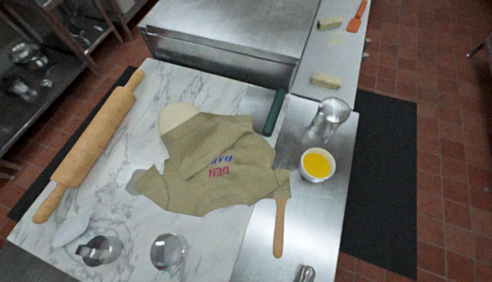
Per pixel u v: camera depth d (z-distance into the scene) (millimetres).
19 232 454
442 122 1555
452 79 1732
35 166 1542
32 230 455
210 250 422
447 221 1254
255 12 601
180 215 456
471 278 1119
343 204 475
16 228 458
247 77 639
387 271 1153
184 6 630
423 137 1506
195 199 466
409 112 1602
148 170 492
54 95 1589
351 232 1246
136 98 610
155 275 406
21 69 1731
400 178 1378
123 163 518
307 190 493
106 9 2038
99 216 462
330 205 475
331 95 626
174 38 611
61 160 1547
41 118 1740
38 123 1717
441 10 2133
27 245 442
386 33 2018
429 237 1219
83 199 481
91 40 1861
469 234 1216
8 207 1411
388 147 1478
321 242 442
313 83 647
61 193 458
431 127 1540
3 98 1594
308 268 391
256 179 476
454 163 1411
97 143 499
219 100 592
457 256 1170
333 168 474
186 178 479
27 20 1790
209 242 429
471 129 1520
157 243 361
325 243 441
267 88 649
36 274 439
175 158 495
